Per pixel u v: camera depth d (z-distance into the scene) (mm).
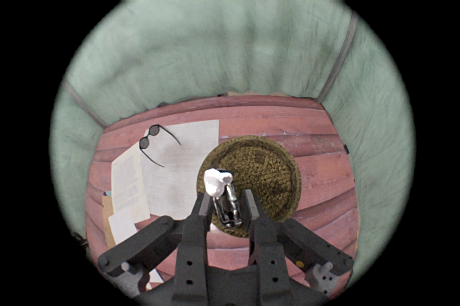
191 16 135
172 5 82
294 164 164
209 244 191
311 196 229
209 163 172
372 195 120
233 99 410
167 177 272
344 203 195
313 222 193
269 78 346
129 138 358
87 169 267
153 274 110
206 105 401
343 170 247
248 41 229
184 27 167
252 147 184
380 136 116
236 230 123
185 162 292
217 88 402
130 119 423
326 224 180
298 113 367
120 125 415
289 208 134
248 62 305
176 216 222
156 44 183
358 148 224
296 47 227
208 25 172
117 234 155
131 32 101
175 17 126
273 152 178
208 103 406
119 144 348
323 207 208
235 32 203
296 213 214
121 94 310
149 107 420
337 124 317
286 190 146
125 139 358
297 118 355
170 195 248
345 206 189
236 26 183
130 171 282
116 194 234
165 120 382
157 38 166
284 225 51
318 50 195
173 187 259
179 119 377
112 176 271
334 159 270
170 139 332
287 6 91
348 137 272
